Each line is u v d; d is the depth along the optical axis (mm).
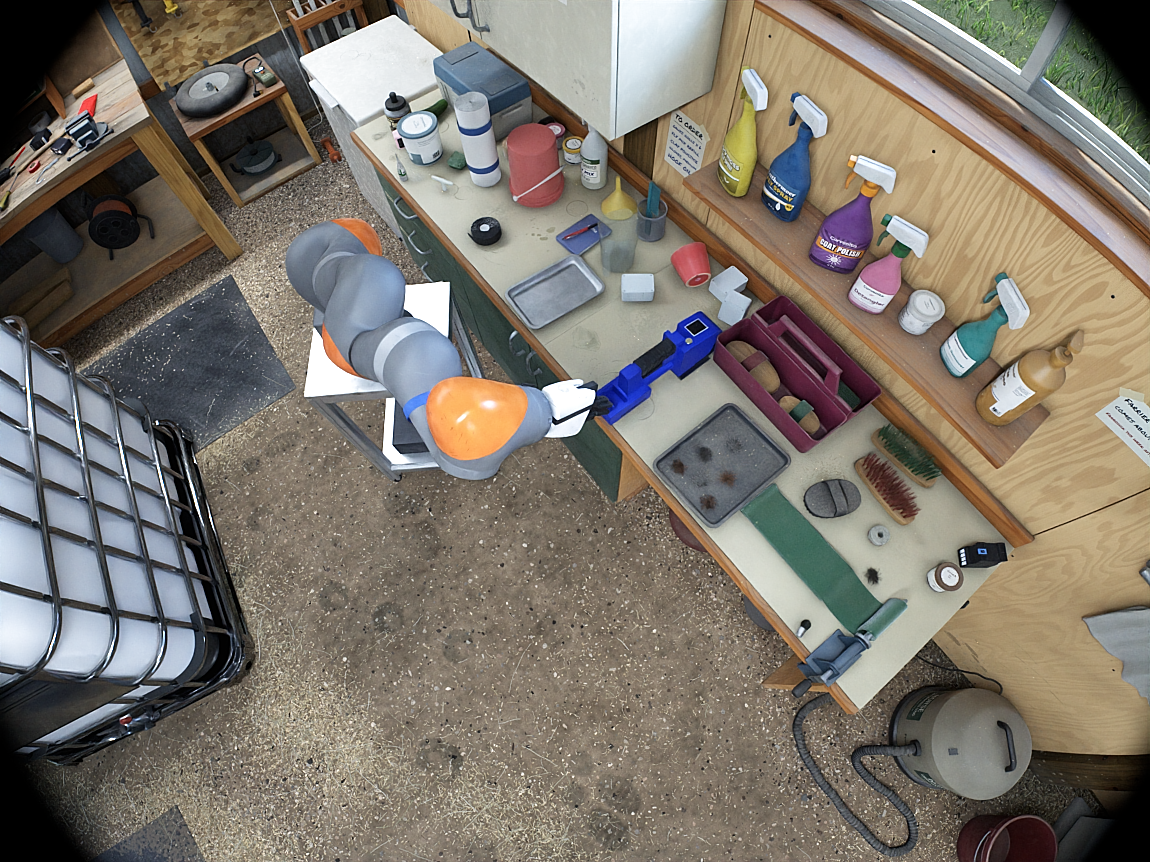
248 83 2684
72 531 1462
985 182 920
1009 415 1014
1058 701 1523
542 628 2124
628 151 1769
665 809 1872
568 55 1173
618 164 1831
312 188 3060
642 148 1700
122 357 2656
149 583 1671
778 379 1497
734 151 1208
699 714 1992
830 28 1014
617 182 1709
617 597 2161
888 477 1370
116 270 2581
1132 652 1114
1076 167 837
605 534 2257
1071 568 1235
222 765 1939
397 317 1064
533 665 2072
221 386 2569
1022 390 949
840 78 1029
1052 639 1418
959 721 1587
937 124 924
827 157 1176
